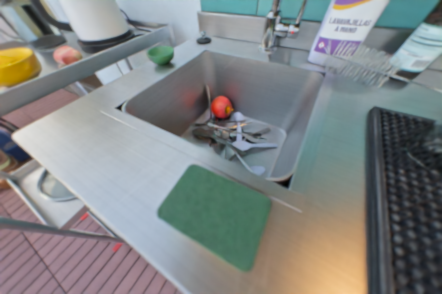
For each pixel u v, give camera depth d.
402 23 0.304
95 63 0.388
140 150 0.216
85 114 0.273
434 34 0.239
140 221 0.158
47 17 0.410
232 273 0.129
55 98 1.968
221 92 0.509
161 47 0.395
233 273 0.129
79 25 0.405
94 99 0.302
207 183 0.146
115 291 0.794
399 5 0.291
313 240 0.141
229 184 0.145
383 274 0.118
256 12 0.412
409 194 0.161
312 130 0.224
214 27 0.485
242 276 0.128
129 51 0.447
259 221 0.124
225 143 0.413
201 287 0.124
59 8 0.863
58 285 0.819
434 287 0.117
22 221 0.392
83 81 2.220
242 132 0.463
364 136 0.216
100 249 0.912
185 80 0.408
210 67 0.458
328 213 0.155
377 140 0.198
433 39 0.242
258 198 0.136
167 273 0.131
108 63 0.413
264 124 0.503
